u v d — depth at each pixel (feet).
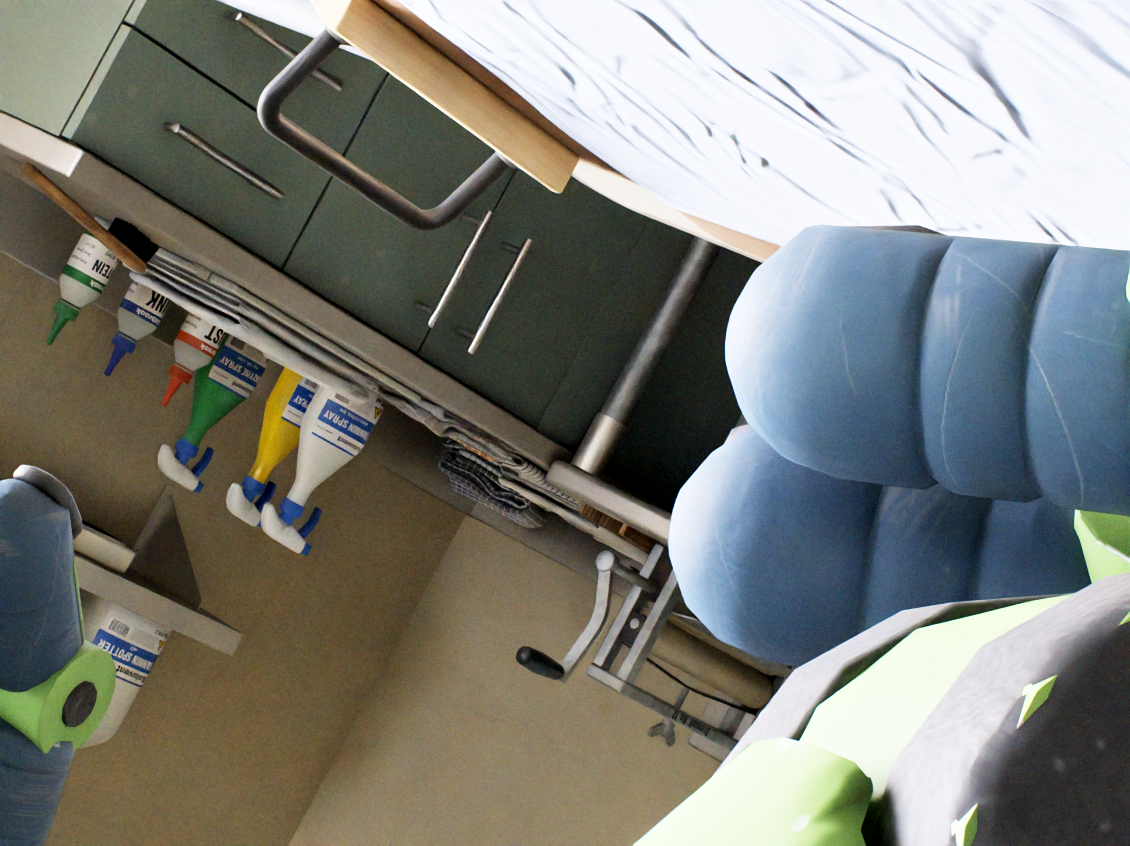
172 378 13.368
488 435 12.924
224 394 13.784
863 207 3.253
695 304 13.626
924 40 2.376
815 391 0.499
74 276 12.660
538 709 15.227
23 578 1.116
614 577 15.129
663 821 0.270
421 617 15.918
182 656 14.872
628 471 13.696
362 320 12.165
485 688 15.483
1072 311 0.479
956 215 3.022
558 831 14.876
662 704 12.978
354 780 15.786
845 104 2.787
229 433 14.582
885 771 0.260
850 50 2.563
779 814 0.255
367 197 3.940
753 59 2.808
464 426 12.805
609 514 12.804
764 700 13.554
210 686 15.081
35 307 13.483
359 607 15.654
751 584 0.543
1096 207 2.650
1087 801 0.238
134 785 14.943
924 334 0.490
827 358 0.497
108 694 1.187
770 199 3.522
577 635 15.250
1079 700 0.240
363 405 13.210
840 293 0.499
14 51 11.192
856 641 0.301
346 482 15.269
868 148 2.928
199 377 13.762
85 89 10.872
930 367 0.488
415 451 15.411
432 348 12.506
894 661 0.285
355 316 12.133
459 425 12.730
